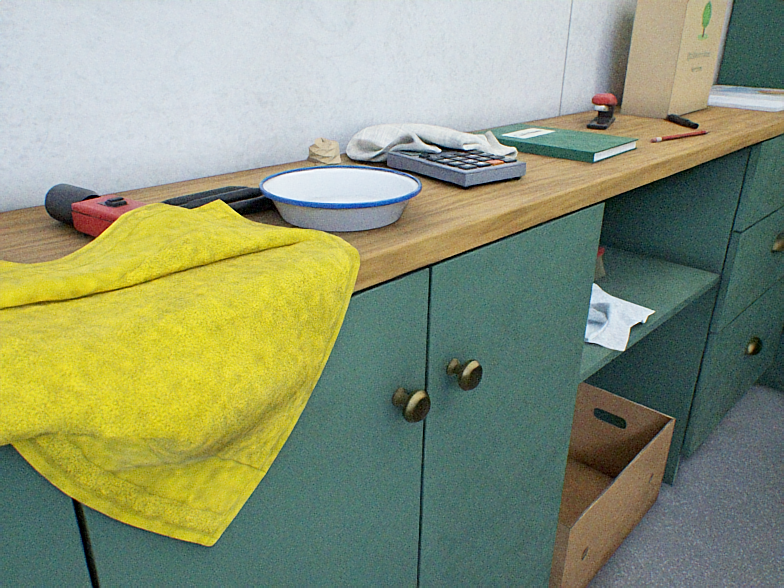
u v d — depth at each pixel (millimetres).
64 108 664
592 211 829
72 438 391
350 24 898
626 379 1643
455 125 1125
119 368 380
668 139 1090
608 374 1676
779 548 1448
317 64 877
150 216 521
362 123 967
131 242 495
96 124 691
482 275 684
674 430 1588
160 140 748
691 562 1406
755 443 1808
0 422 335
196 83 760
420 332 633
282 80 844
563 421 956
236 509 514
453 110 1109
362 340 573
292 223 615
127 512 441
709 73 1457
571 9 1282
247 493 518
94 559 438
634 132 1165
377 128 873
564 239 795
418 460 697
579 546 1229
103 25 668
